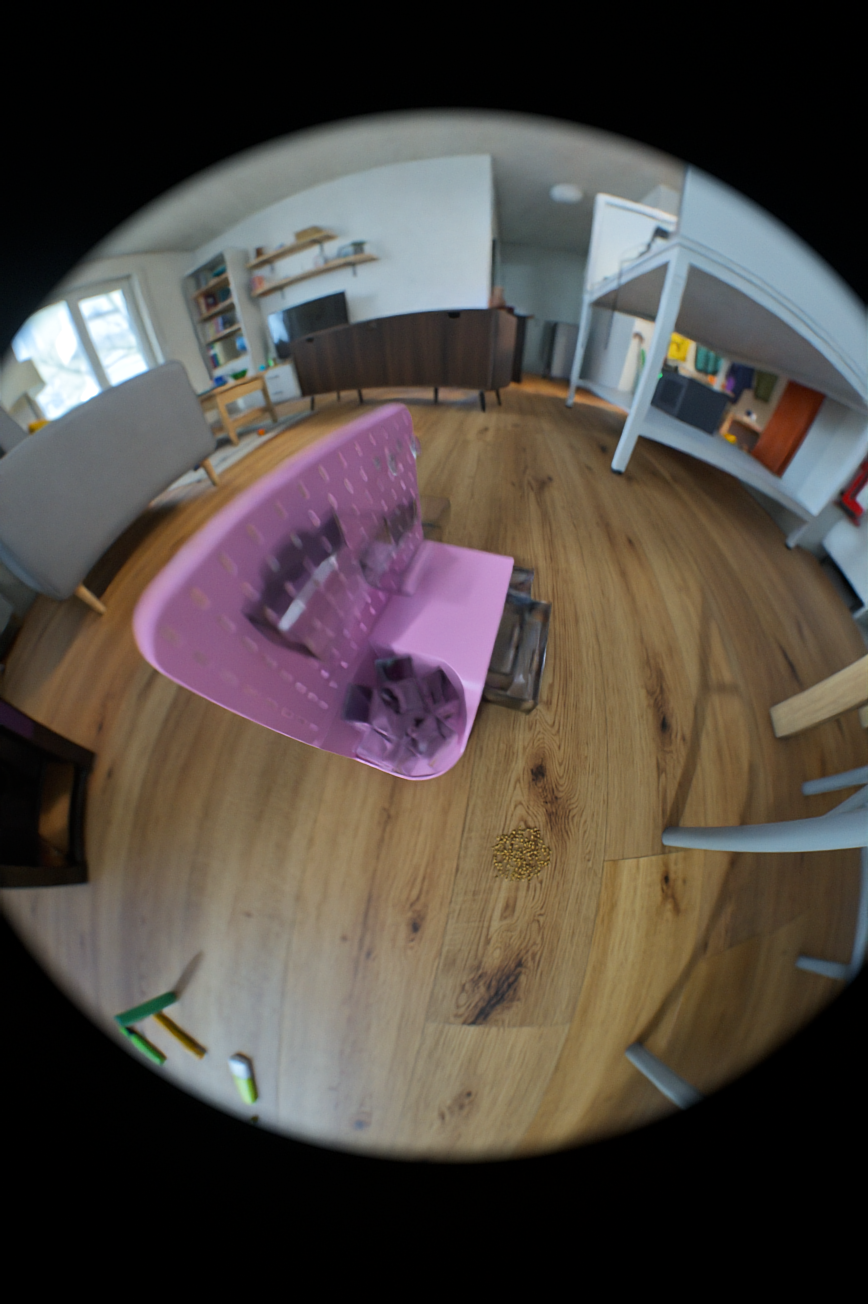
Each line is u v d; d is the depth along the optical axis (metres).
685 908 0.182
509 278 2.072
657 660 0.397
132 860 0.178
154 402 0.394
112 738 0.287
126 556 0.640
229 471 0.940
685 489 0.826
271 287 0.989
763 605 0.480
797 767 0.251
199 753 0.305
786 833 0.095
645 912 0.194
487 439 0.923
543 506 0.636
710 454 0.592
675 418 0.838
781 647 0.405
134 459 0.423
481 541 0.550
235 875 0.217
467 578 0.328
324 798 0.292
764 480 0.547
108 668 0.371
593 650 0.410
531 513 0.615
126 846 0.187
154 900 0.154
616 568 0.517
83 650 0.396
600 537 0.574
